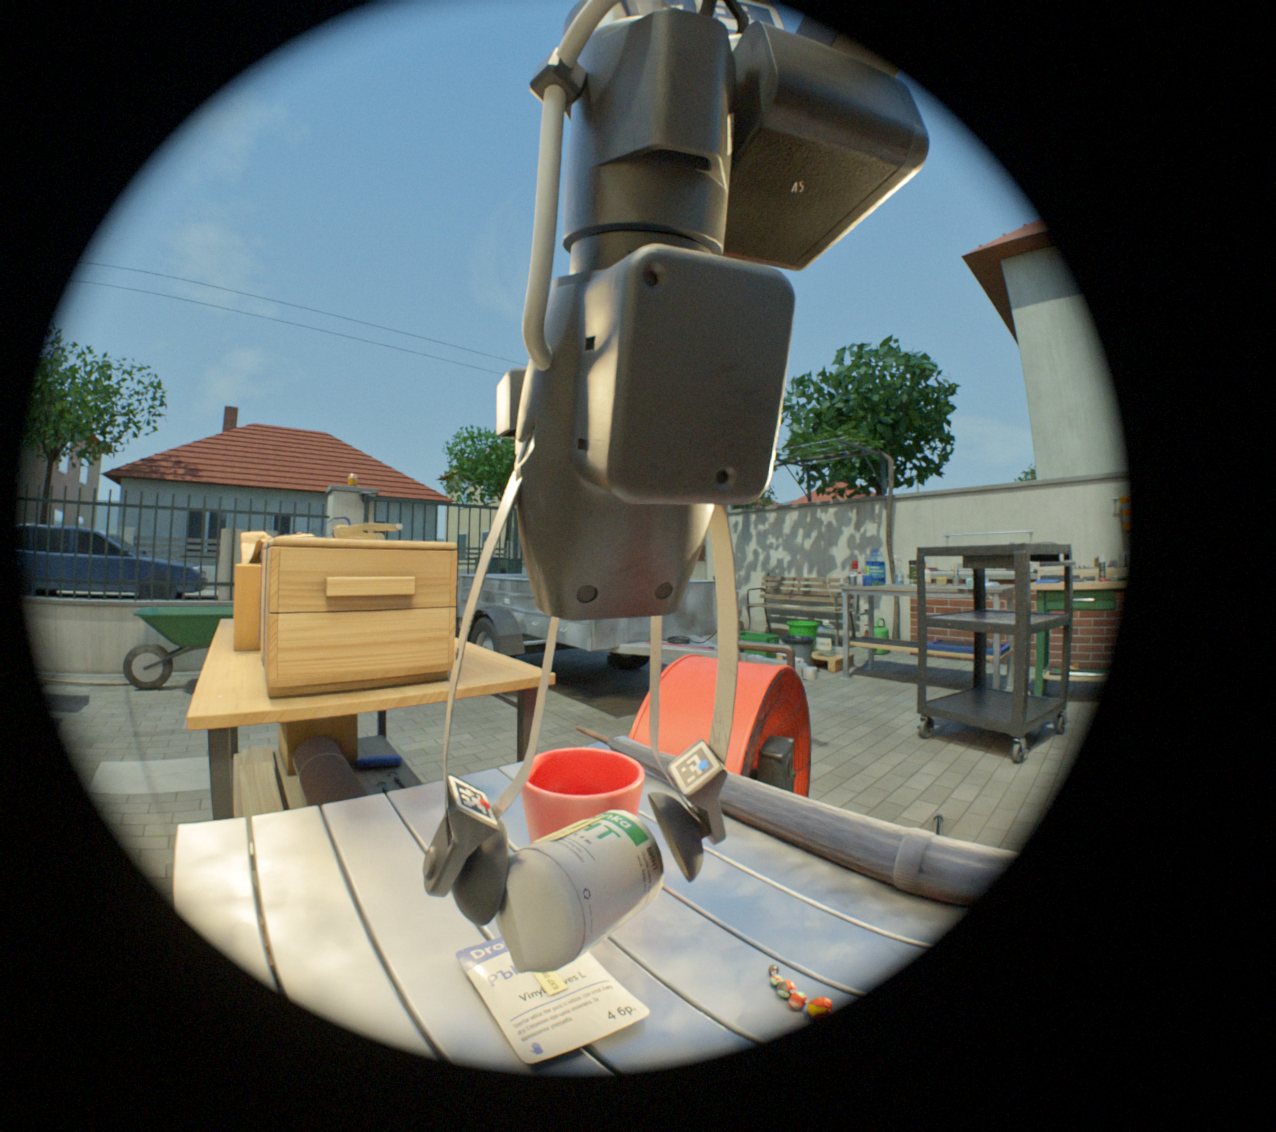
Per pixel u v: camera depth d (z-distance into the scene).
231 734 1.504
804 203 0.135
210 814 1.582
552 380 0.125
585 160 0.115
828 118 0.105
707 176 0.112
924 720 2.410
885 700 3.179
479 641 3.694
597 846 0.187
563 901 0.159
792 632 4.534
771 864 0.406
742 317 0.099
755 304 0.099
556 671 4.227
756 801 0.468
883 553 5.337
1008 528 4.308
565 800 0.361
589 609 0.145
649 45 0.096
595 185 0.114
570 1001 0.246
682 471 0.104
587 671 4.237
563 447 0.127
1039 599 2.808
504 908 0.163
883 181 0.122
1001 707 2.234
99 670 3.275
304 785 1.178
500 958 0.282
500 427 0.201
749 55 0.110
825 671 4.152
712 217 0.117
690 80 0.096
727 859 0.420
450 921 0.335
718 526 0.164
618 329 0.095
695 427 0.102
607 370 0.101
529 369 0.133
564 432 0.126
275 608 0.698
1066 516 3.872
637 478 0.102
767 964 0.284
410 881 0.382
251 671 0.864
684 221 0.113
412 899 0.358
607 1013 0.239
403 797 0.536
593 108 0.111
